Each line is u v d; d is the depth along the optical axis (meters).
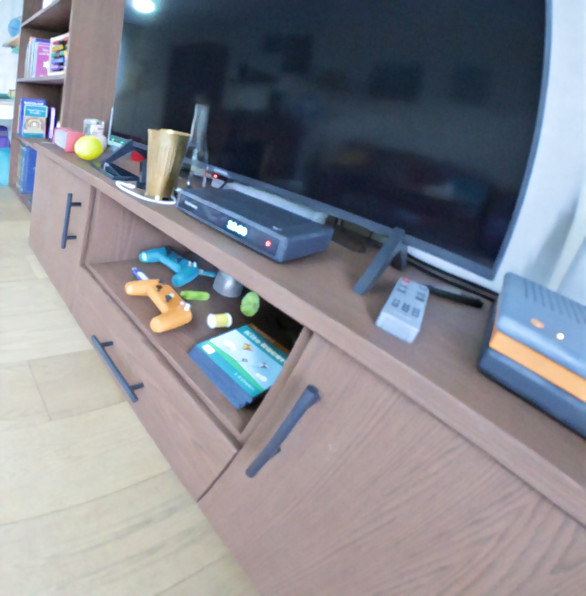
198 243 0.438
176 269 0.784
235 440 0.350
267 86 0.506
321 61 0.403
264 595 0.205
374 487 0.160
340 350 0.238
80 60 1.215
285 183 0.477
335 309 0.260
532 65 0.132
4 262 1.287
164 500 0.431
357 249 0.413
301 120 0.446
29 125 1.894
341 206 0.381
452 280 0.293
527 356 0.092
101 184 0.720
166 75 0.778
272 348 0.478
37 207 1.200
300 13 0.426
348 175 0.372
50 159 1.072
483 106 0.194
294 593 0.173
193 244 0.447
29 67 1.828
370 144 0.339
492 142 0.187
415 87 0.273
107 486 0.466
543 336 0.083
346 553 0.150
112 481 0.476
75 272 0.870
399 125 0.298
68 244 0.921
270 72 0.497
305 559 0.186
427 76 0.256
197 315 0.636
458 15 0.204
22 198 1.869
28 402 0.656
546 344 0.078
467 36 0.199
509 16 0.146
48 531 0.383
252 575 0.235
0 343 0.840
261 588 0.214
